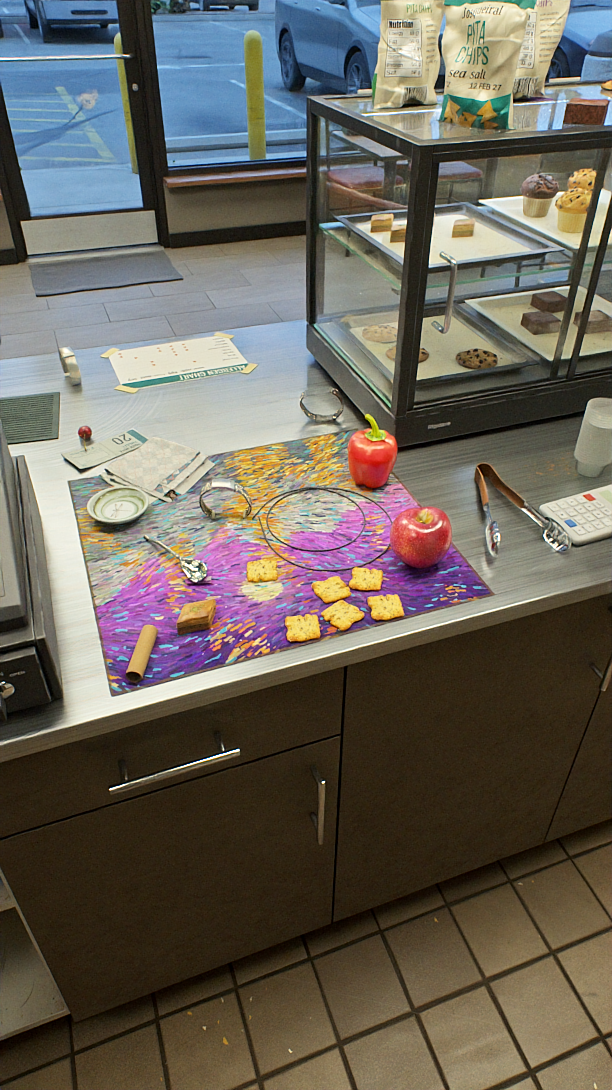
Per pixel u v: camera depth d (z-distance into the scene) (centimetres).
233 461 130.7
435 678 109.7
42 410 144.5
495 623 103.0
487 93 109.5
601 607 113.9
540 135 107.4
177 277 469.0
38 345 388.9
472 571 107.5
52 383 154.5
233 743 102.0
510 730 126.7
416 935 155.5
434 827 138.2
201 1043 140.3
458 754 125.4
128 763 96.7
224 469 128.6
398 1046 140.0
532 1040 141.1
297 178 520.3
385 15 120.6
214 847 115.9
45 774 92.4
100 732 88.1
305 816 120.0
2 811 93.7
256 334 175.1
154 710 89.2
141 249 514.5
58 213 490.6
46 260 495.8
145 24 440.9
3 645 81.2
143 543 112.4
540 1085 135.6
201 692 90.2
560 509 117.5
